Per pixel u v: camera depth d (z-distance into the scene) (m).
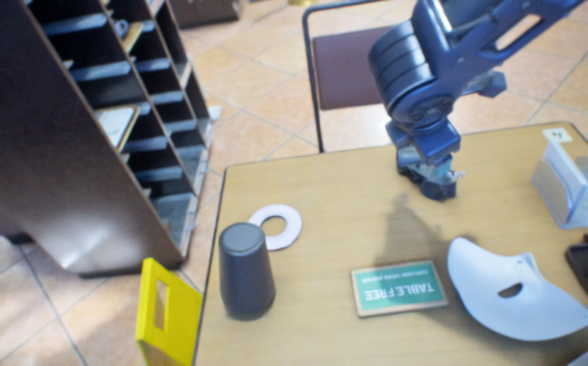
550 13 0.287
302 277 0.654
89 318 1.519
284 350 0.574
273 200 0.790
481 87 0.450
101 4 1.173
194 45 3.148
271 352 0.575
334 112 2.188
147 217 1.355
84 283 1.643
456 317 0.565
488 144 0.797
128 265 1.564
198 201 1.872
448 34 0.317
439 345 0.542
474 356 0.524
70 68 1.317
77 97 1.015
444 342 0.543
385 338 0.561
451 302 0.581
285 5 3.414
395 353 0.544
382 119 2.071
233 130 2.233
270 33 3.061
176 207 1.732
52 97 1.014
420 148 0.478
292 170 0.843
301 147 2.023
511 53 0.329
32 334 1.512
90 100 1.406
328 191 0.782
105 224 1.381
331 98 1.170
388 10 2.991
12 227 1.757
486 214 0.679
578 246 0.592
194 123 1.877
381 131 2.004
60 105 1.032
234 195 0.819
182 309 0.951
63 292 1.629
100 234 1.421
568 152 0.746
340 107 1.185
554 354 0.510
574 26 2.386
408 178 0.769
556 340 0.521
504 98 2.021
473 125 1.917
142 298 0.842
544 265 0.597
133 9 1.504
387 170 0.794
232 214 0.782
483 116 1.951
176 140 1.956
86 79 1.296
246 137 2.165
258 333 0.599
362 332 0.573
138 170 1.649
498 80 0.442
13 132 1.094
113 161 1.172
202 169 1.895
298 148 2.022
